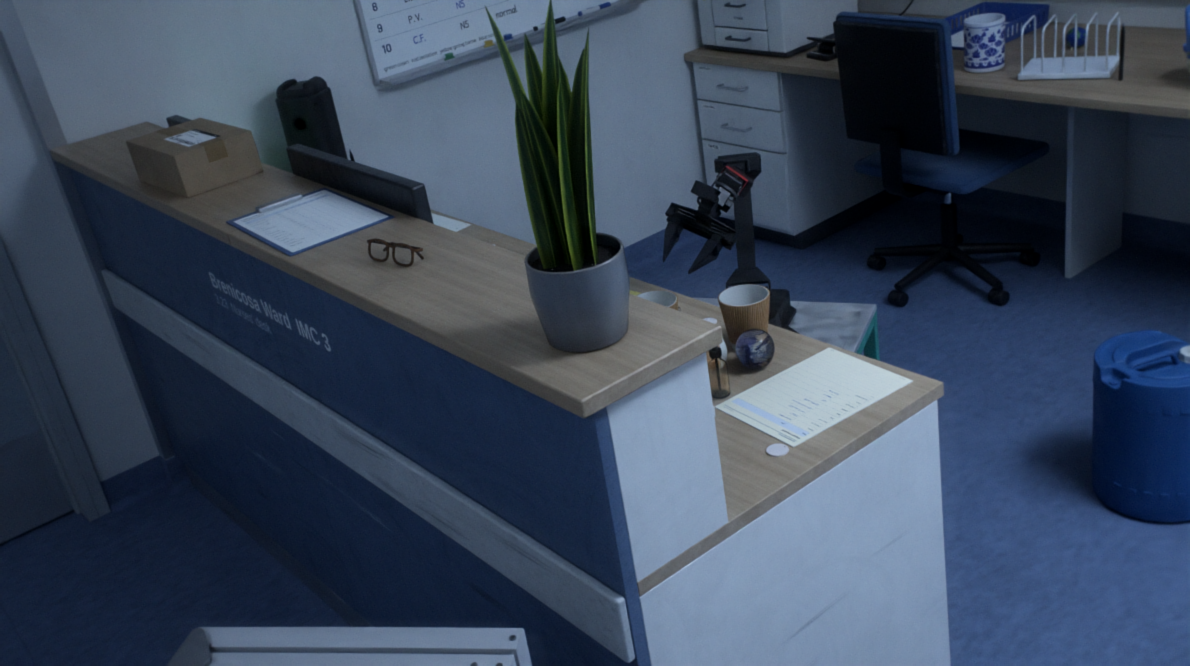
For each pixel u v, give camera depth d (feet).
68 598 11.164
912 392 7.243
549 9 5.252
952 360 12.411
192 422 11.444
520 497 6.527
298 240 7.866
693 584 6.318
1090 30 13.300
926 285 14.021
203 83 11.751
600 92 14.749
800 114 14.761
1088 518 9.866
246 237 8.121
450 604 7.999
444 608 8.116
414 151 13.347
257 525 11.078
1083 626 8.811
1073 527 9.793
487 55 13.624
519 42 13.491
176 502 12.352
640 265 15.817
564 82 5.672
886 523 7.293
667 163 15.726
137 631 10.546
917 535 7.536
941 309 13.437
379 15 12.645
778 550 6.700
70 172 11.217
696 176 16.109
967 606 9.159
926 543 7.622
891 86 12.557
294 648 5.491
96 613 10.884
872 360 7.658
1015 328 12.800
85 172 10.420
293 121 11.773
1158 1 12.937
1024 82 12.109
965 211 15.729
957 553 9.713
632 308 6.189
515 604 7.148
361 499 8.579
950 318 13.218
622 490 5.813
